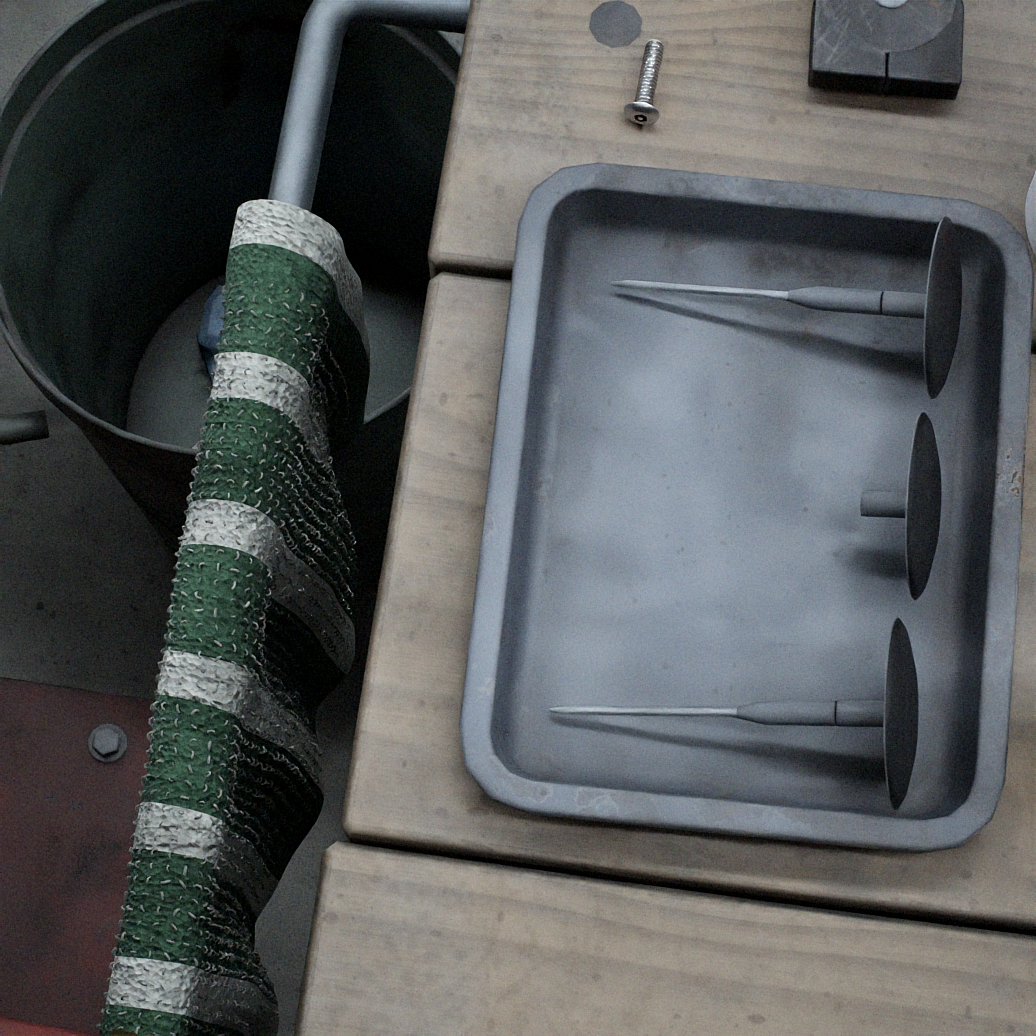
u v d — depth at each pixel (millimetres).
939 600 636
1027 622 635
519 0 682
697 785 622
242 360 770
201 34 1341
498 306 659
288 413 774
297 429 781
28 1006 1478
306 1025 611
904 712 591
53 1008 1478
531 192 648
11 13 1656
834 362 652
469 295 660
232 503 757
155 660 1539
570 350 654
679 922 617
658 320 656
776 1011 611
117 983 724
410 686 633
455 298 659
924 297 629
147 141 1413
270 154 1478
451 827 623
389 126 1410
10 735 1522
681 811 605
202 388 1579
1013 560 621
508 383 634
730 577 638
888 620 634
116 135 1385
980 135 671
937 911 618
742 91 674
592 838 622
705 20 680
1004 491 625
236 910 827
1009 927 618
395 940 616
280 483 771
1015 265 641
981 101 673
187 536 762
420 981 614
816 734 627
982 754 608
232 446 762
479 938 616
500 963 614
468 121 673
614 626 635
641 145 671
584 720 629
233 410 766
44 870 1500
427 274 1562
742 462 646
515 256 643
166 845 731
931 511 612
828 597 636
